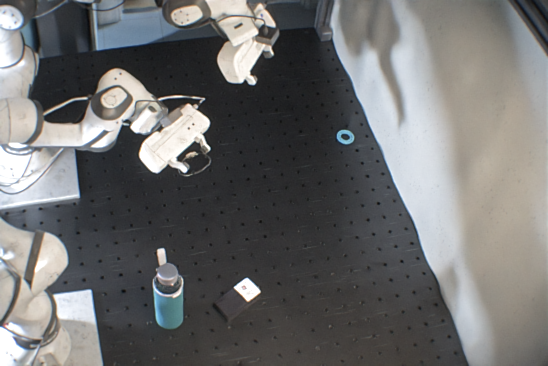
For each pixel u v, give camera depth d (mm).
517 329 1578
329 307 1911
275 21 3740
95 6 3538
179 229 2020
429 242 1999
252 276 1950
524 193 1488
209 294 1904
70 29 3203
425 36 1844
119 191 2081
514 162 1511
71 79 2340
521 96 1442
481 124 1630
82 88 2319
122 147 2181
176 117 1758
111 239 1979
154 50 2455
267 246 2012
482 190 1674
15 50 1699
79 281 1889
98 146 1824
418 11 1855
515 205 1531
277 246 2015
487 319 1714
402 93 2051
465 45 1640
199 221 2043
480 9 1542
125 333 1811
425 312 1923
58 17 3128
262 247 2009
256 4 1701
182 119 1840
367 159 2236
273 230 2046
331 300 1925
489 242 1668
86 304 1833
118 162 2145
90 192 2069
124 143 2191
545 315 1456
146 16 3685
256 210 2083
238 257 1982
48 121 2220
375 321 1896
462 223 1798
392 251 2037
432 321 1908
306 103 2359
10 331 1464
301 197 2125
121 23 3637
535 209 1455
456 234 1839
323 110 2347
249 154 2207
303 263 1988
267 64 2456
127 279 1908
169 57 2439
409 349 1851
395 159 2163
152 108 1778
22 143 1684
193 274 1937
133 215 2035
